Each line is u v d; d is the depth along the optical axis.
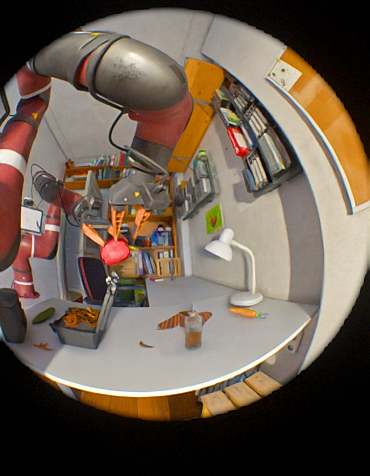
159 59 0.076
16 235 0.131
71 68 0.068
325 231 0.214
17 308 0.174
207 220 1.360
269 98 0.329
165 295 0.927
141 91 0.098
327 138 0.159
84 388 0.083
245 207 0.830
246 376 0.306
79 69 0.074
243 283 0.789
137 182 0.270
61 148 1.885
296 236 0.439
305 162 0.271
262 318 0.348
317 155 0.218
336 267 0.156
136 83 0.090
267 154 0.460
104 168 2.163
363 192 0.081
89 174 1.550
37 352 0.118
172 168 1.992
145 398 0.310
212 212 1.259
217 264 1.170
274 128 0.420
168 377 0.159
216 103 0.800
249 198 0.787
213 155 1.214
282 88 0.235
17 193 0.148
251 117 0.530
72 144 1.881
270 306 0.418
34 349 0.121
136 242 2.049
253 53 0.257
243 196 0.846
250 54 0.277
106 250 0.353
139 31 0.451
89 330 0.263
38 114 0.183
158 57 0.075
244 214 0.841
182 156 1.730
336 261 0.161
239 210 0.895
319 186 0.232
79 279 2.856
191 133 1.335
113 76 0.082
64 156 2.073
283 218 0.524
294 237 0.451
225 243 0.675
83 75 0.081
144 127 0.209
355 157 0.086
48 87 0.174
